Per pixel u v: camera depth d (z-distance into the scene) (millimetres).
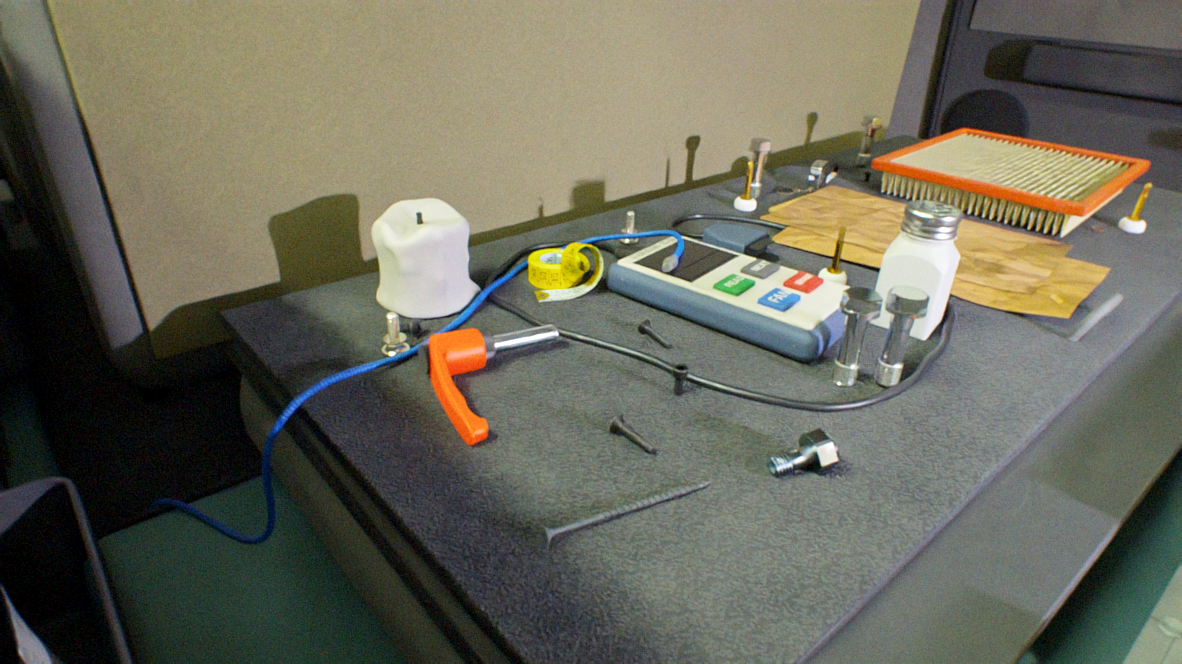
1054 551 371
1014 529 385
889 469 407
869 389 481
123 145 513
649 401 459
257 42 541
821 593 326
